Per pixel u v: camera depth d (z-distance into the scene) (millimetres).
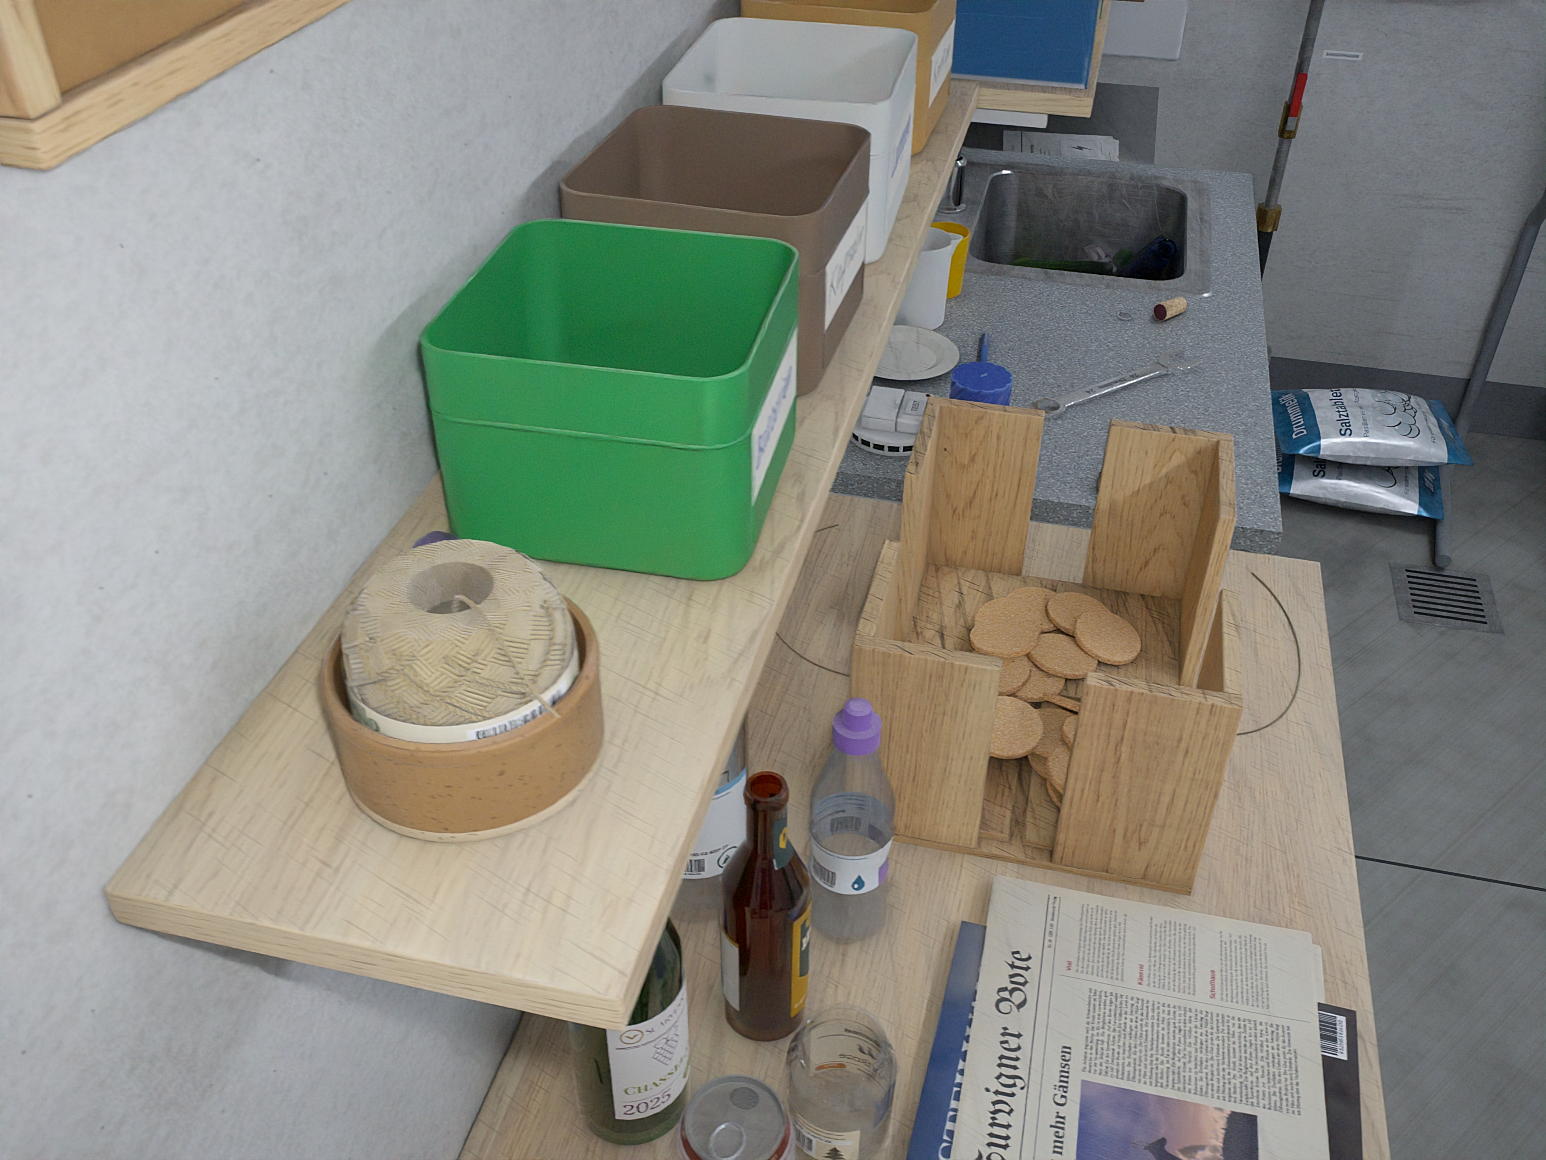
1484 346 3236
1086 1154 903
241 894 505
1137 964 1022
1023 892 1074
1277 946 1035
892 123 895
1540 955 2156
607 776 554
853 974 1033
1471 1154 1891
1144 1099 935
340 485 636
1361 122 3049
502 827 522
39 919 478
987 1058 959
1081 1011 990
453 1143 909
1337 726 1252
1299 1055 960
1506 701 2622
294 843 525
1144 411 1733
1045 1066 955
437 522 693
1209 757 1008
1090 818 1071
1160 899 1092
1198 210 2238
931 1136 917
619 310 744
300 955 501
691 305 733
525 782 515
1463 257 3167
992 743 1165
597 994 473
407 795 510
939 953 1049
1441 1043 2029
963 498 1362
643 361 760
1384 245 3193
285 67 545
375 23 606
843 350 841
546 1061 973
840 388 804
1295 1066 954
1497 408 3354
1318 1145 907
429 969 487
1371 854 2317
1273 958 1026
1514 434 3382
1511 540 3040
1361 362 3368
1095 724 1015
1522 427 3367
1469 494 3184
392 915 498
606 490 631
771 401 659
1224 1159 901
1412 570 2944
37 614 455
